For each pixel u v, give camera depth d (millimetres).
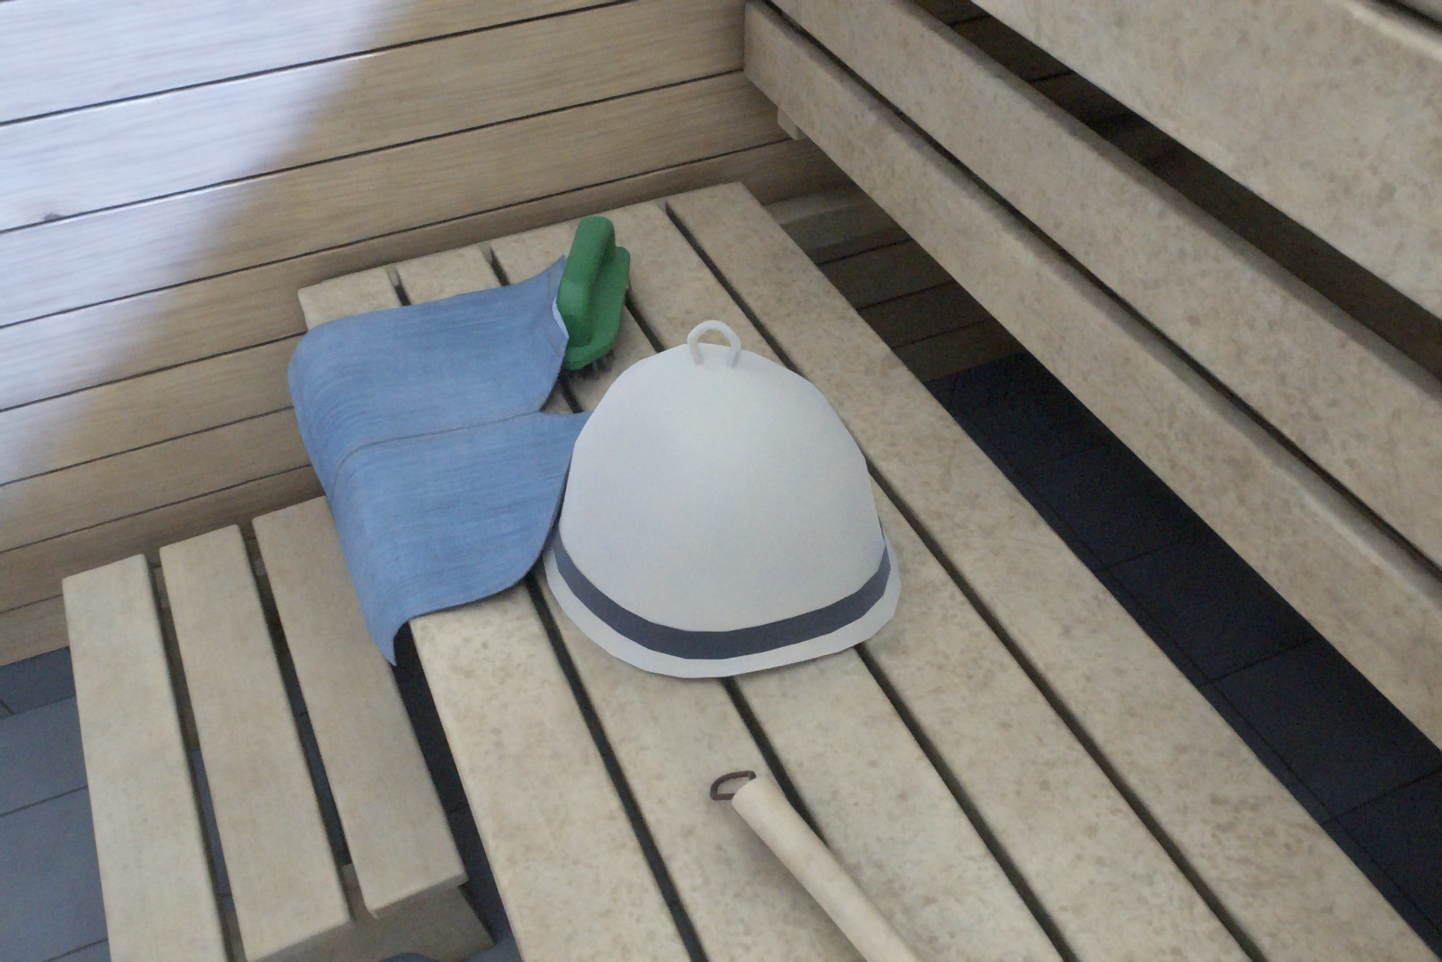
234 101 901
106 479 1125
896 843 626
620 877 616
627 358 919
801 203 1199
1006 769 656
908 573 758
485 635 731
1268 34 465
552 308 879
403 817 926
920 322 1451
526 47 965
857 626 711
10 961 1139
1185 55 509
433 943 1066
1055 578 753
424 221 1051
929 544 791
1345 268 1176
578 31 973
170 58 858
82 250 942
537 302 952
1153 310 645
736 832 633
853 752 666
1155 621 1398
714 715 686
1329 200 464
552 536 765
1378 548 560
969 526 786
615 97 1040
